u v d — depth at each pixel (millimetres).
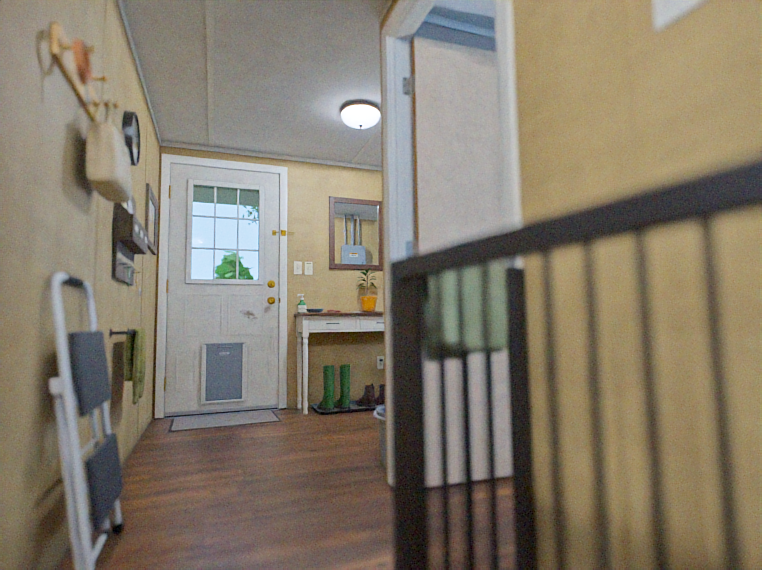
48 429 1259
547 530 1048
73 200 1445
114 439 1513
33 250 1133
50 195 1243
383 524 1574
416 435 991
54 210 1276
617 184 881
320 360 3913
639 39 840
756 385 650
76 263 1488
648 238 816
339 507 1725
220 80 2736
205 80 2733
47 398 1247
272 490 1913
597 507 519
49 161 1232
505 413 2037
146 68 2597
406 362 953
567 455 993
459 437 1958
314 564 1318
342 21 2219
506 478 2018
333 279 4016
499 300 1082
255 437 2824
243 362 3665
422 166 2016
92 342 1404
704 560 715
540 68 1097
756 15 658
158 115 3177
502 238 659
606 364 899
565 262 1008
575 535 968
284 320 3818
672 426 768
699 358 727
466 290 1057
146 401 3126
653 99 811
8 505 1018
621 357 866
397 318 954
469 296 1056
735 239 680
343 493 1868
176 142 3639
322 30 2285
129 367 2118
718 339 411
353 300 4066
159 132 3455
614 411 879
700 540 721
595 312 534
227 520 1625
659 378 792
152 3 2076
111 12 1913
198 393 3549
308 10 2138
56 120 1280
